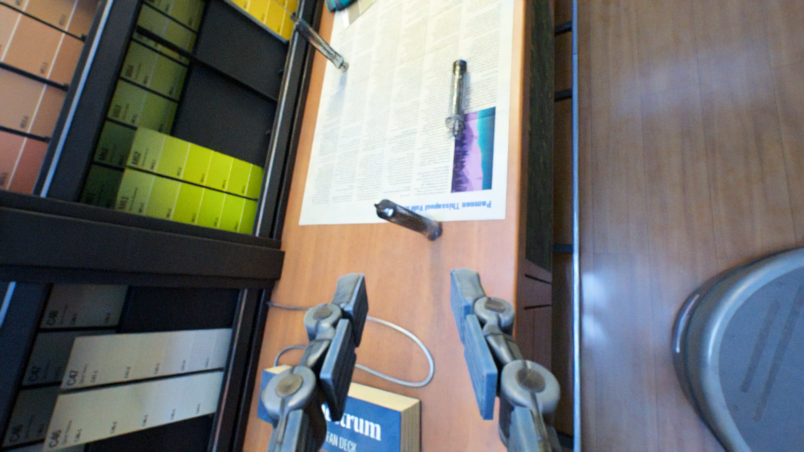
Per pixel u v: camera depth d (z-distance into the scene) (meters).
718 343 0.510
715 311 0.523
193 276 0.339
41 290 0.249
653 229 0.788
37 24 0.262
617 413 0.753
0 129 0.248
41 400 0.288
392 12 0.398
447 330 0.258
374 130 0.369
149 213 0.335
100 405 0.297
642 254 0.791
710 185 0.741
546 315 0.575
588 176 0.905
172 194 0.351
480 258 0.255
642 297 0.772
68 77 0.275
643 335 0.755
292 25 0.477
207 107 0.388
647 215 0.802
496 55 0.288
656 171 0.811
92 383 0.296
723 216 0.716
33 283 0.246
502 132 0.267
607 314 0.807
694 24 0.831
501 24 0.292
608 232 0.845
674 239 0.759
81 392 0.288
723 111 0.757
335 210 0.380
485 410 0.089
